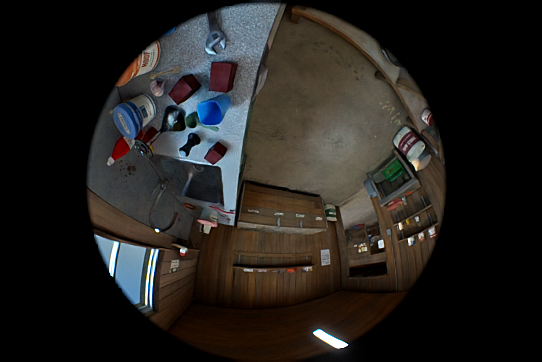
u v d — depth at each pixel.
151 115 0.238
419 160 0.696
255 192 2.015
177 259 0.876
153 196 0.557
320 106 0.966
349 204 2.915
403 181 1.171
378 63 0.280
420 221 0.700
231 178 0.587
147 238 0.472
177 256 0.891
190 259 1.256
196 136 0.359
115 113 0.112
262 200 1.964
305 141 1.368
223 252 1.804
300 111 1.049
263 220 1.765
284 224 1.820
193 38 0.100
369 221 5.090
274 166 1.794
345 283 1.731
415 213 0.763
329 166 1.702
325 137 1.279
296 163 1.710
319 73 0.686
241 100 0.272
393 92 0.533
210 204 0.914
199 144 0.403
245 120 0.327
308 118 1.105
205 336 0.395
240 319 0.909
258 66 0.192
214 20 0.070
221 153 0.391
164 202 0.699
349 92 0.760
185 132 0.350
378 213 1.634
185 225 1.128
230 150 0.432
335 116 1.025
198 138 0.368
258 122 1.195
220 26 0.091
